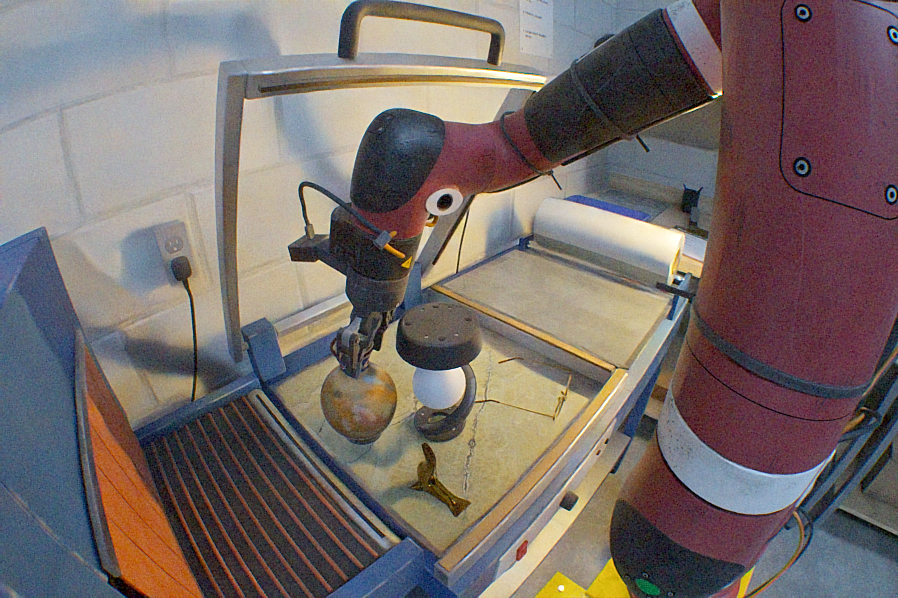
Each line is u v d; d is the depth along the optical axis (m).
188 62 0.515
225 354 0.776
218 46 0.540
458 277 1.065
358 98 0.795
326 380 0.584
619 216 1.036
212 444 0.581
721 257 0.138
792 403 0.111
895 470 0.727
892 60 0.051
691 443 0.158
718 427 0.142
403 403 0.706
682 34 0.220
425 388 0.580
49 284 0.355
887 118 0.061
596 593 0.443
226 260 0.482
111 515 0.234
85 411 0.303
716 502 0.146
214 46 0.535
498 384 0.747
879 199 0.072
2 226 0.362
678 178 1.629
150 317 0.626
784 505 0.130
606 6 1.398
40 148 0.379
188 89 0.537
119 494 0.288
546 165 0.406
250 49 0.585
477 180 0.421
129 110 0.475
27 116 0.340
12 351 0.186
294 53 0.649
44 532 0.124
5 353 0.172
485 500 0.526
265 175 0.713
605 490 1.375
